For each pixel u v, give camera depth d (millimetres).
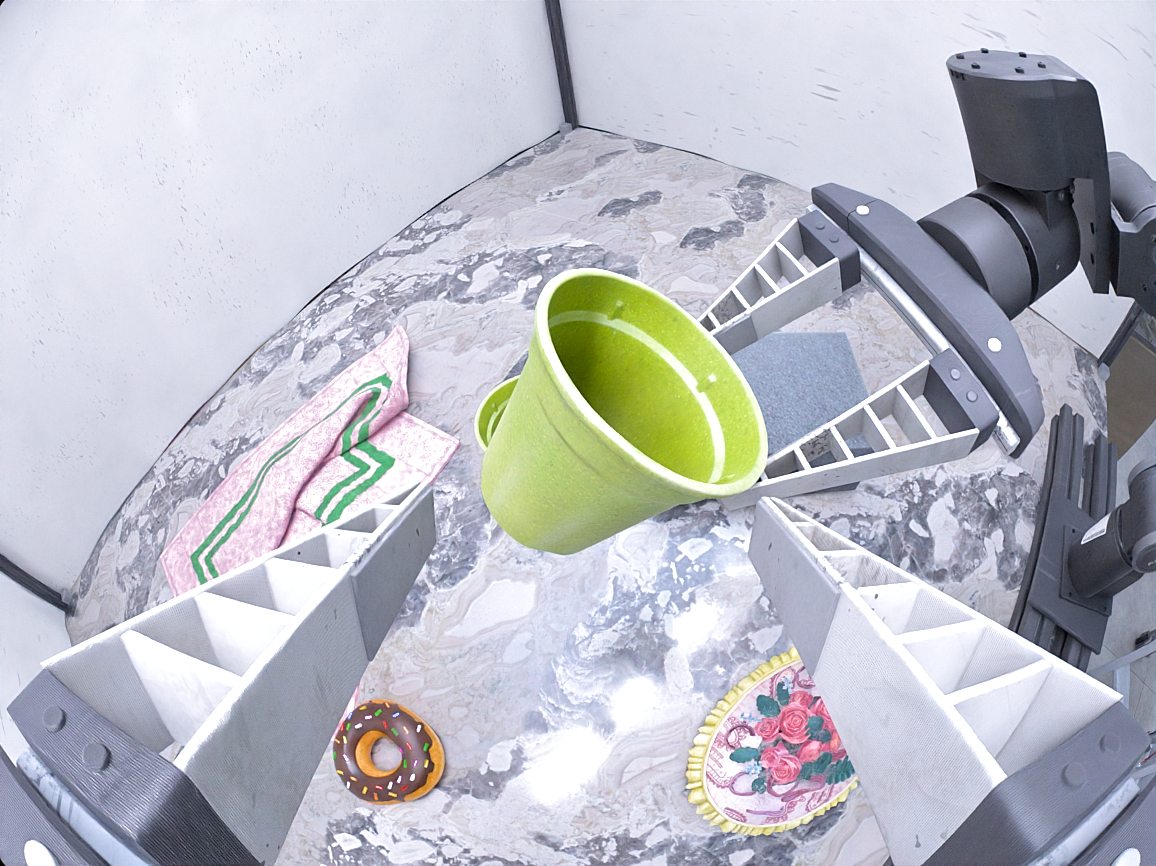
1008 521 385
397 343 594
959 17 311
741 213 690
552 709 366
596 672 380
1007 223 137
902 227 172
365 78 556
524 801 323
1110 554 234
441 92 671
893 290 178
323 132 559
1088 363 469
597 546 441
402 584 97
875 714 56
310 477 501
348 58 512
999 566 363
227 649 59
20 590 333
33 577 373
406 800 307
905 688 51
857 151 601
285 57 436
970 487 415
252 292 606
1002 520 387
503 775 337
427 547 115
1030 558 351
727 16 547
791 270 207
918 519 409
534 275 653
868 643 63
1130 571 216
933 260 160
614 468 141
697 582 412
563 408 141
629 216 708
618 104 822
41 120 176
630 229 689
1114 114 212
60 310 344
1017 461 418
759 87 623
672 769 328
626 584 419
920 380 161
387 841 301
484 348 589
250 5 338
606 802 318
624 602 411
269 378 621
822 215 200
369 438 532
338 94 539
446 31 597
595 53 754
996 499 401
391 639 410
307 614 60
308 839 296
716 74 651
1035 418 122
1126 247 99
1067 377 463
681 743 339
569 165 824
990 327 139
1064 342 496
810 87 566
